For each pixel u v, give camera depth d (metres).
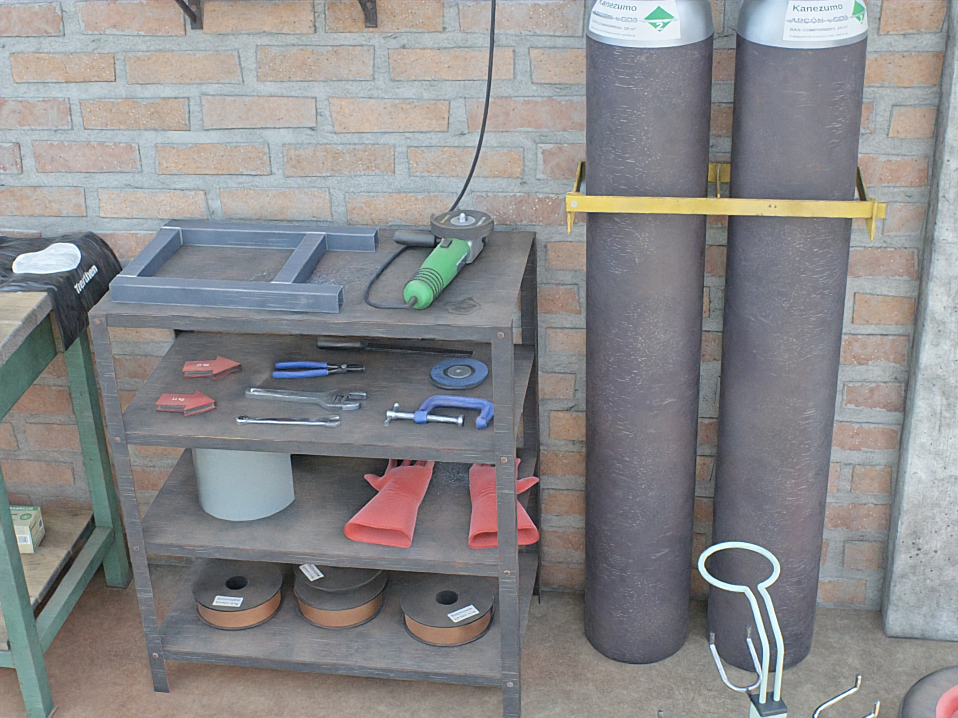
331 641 3.040
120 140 3.023
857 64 2.473
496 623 3.066
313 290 2.633
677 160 2.577
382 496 2.943
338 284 2.743
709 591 3.091
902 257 2.827
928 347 2.796
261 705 3.047
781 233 2.590
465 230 2.747
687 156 2.583
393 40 2.817
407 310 2.624
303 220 3.028
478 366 2.945
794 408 2.746
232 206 3.042
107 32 2.913
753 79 2.507
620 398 2.809
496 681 2.921
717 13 2.676
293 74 2.882
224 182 3.024
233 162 2.995
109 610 3.371
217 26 2.865
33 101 3.013
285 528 2.935
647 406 2.799
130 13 2.885
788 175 2.537
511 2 2.736
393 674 2.961
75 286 2.971
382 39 2.820
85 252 3.048
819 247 2.598
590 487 2.976
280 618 3.120
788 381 2.720
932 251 2.714
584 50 2.754
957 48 2.530
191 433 2.783
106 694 3.101
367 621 3.090
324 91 2.891
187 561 3.511
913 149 2.729
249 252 2.905
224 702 3.061
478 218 2.812
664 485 2.888
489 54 2.676
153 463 3.393
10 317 2.782
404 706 3.022
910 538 2.999
